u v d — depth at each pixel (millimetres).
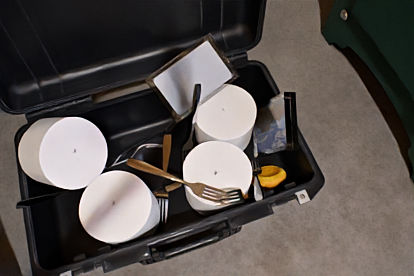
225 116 736
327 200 770
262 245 725
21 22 589
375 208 763
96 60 716
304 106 876
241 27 771
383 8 691
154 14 673
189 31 739
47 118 666
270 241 729
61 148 615
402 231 741
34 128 639
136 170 784
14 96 690
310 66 931
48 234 669
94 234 618
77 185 639
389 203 768
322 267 707
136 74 726
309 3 1036
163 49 747
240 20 759
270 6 1026
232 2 714
